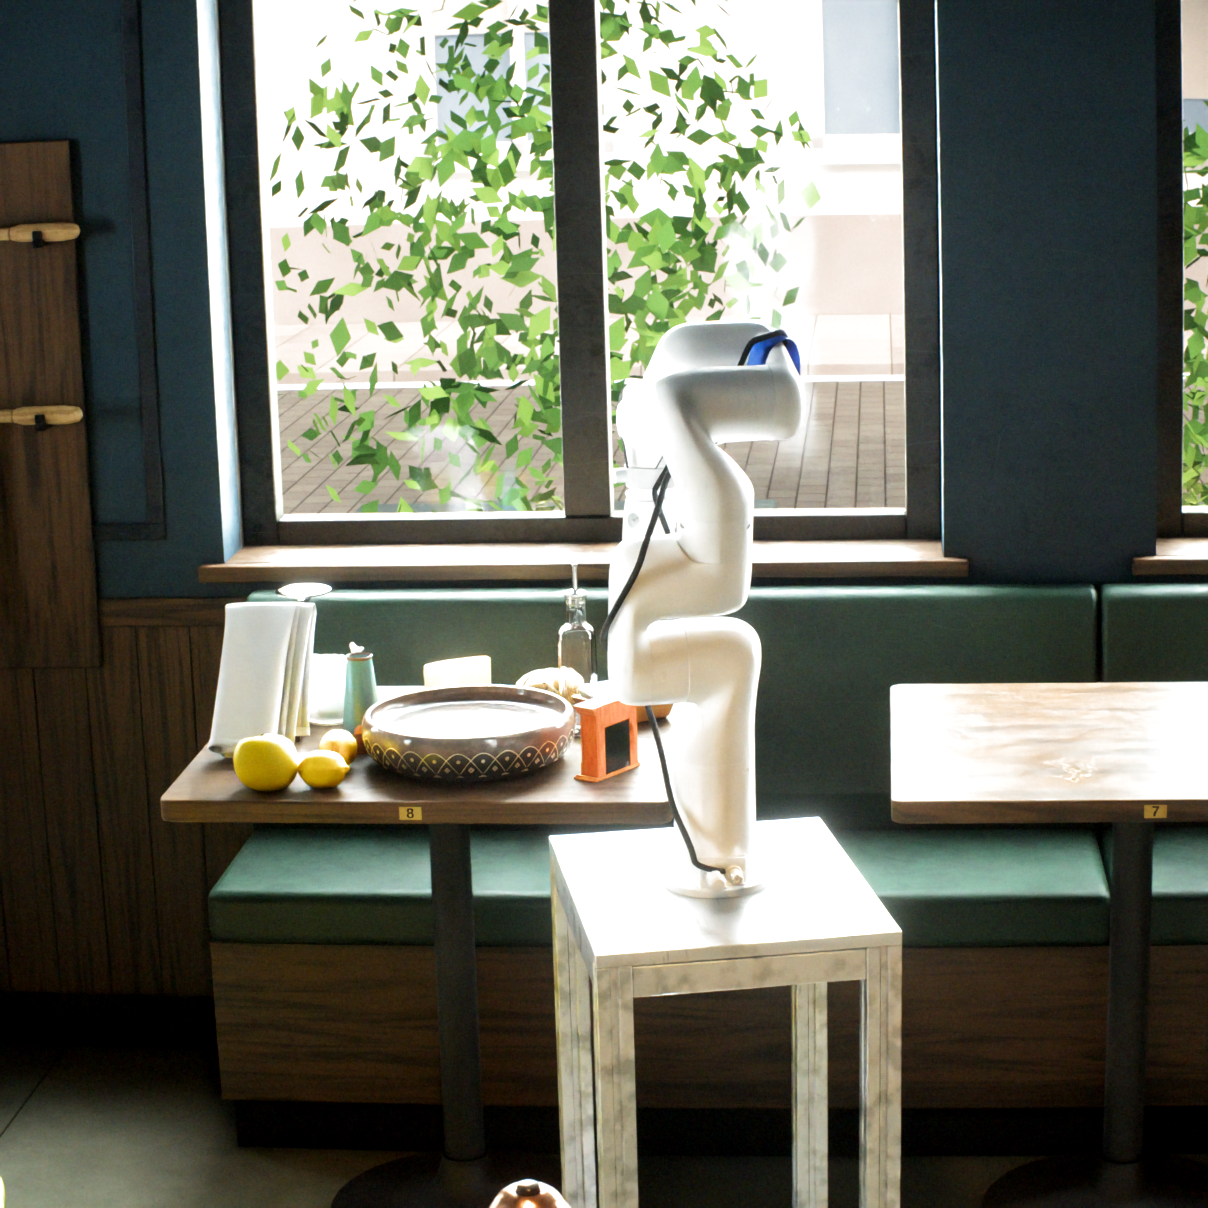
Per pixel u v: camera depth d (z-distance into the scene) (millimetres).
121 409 4585
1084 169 4338
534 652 4492
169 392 4570
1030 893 4124
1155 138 4315
